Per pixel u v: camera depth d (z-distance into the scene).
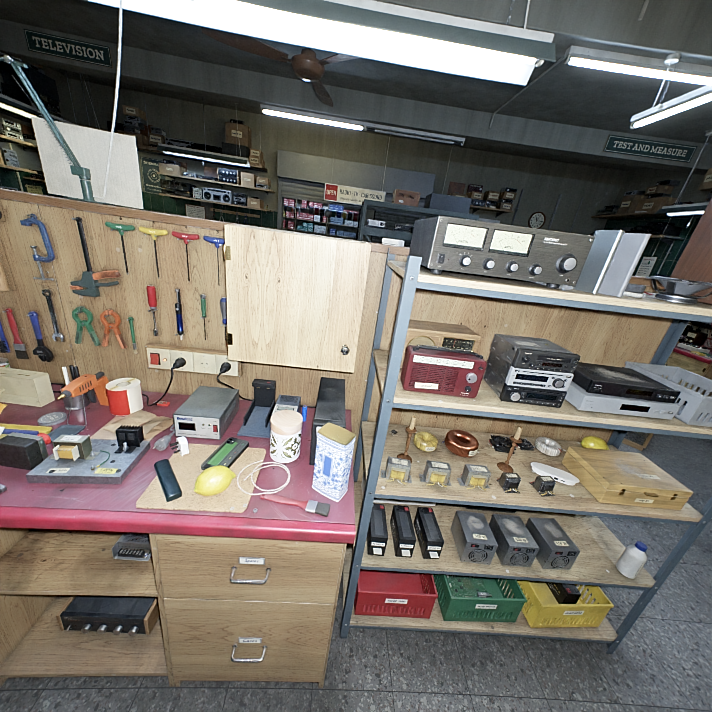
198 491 0.815
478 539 1.173
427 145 4.967
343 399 1.102
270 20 1.114
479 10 1.825
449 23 1.063
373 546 1.156
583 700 1.232
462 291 0.776
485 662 1.292
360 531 1.076
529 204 5.334
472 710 1.159
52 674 1.063
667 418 0.971
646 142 3.782
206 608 0.941
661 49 1.926
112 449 0.932
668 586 1.718
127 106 4.419
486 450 1.290
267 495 0.865
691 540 1.132
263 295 0.941
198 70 3.409
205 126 4.794
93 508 0.781
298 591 0.927
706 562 1.898
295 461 1.016
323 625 0.991
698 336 3.778
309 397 1.328
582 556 1.291
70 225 1.055
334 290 0.941
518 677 1.264
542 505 1.058
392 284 1.158
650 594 1.241
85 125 4.759
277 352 1.011
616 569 1.260
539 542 1.240
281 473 0.960
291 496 0.884
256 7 1.046
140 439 0.955
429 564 1.168
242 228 0.870
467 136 3.717
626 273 0.817
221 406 1.090
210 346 1.228
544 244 0.776
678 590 1.706
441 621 1.314
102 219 1.050
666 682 1.326
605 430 1.437
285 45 2.850
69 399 1.104
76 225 1.055
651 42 1.908
